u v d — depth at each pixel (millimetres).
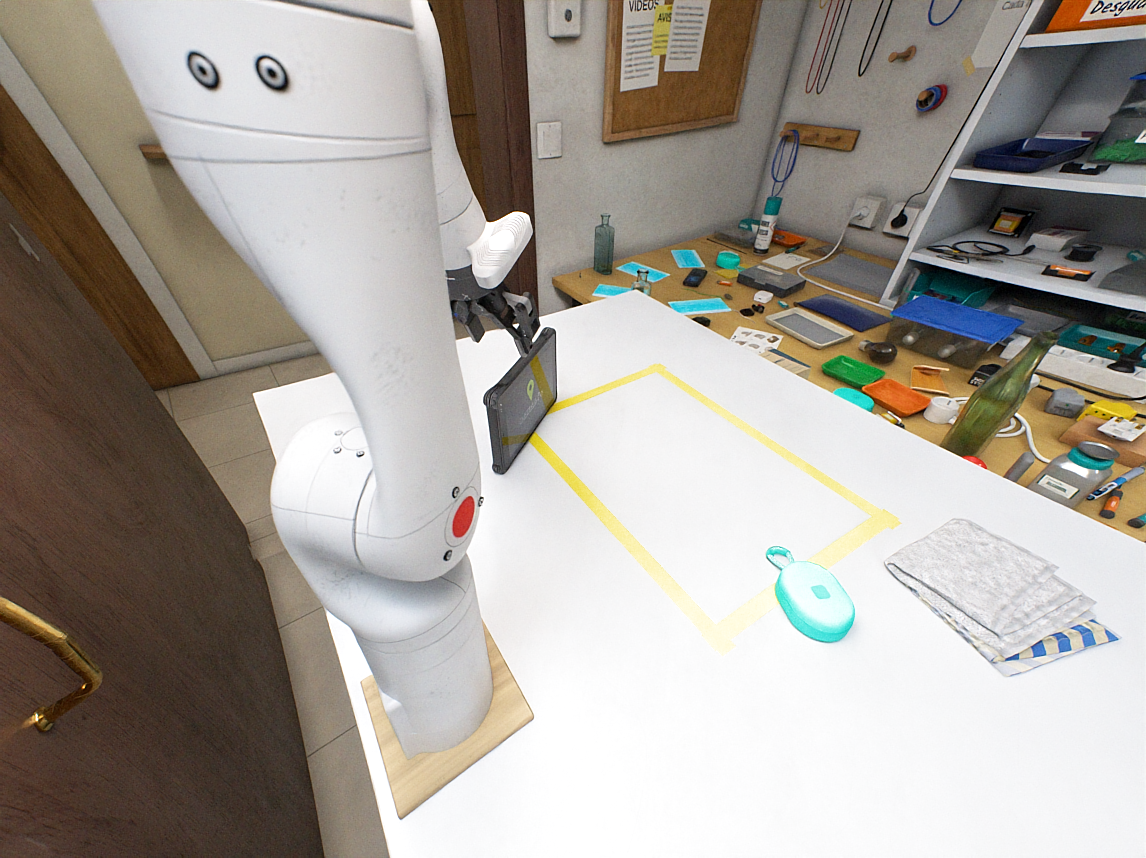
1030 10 1187
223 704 880
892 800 461
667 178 1863
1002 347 1371
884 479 760
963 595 582
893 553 657
